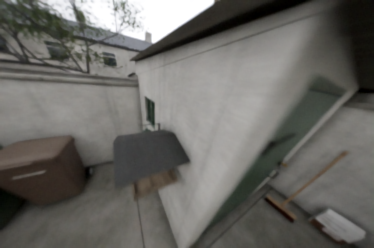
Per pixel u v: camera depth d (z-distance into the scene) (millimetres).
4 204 1044
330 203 1206
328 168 1120
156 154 479
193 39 370
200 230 723
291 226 1225
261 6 181
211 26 247
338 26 178
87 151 1662
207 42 301
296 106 311
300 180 1397
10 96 1033
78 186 1312
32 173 954
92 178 1607
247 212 1329
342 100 848
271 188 1698
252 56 208
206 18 226
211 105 326
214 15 210
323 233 1186
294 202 1487
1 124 1097
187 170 548
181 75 453
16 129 1167
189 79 406
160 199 1394
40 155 935
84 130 1492
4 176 867
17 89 1032
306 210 1391
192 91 401
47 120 1252
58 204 1248
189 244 851
